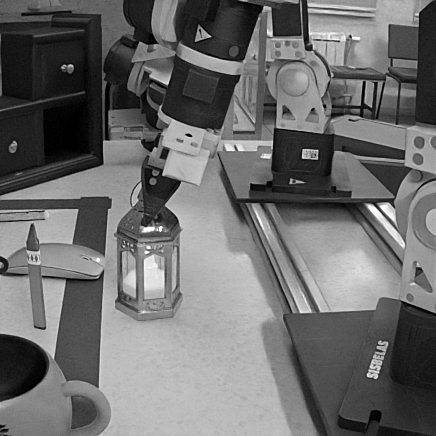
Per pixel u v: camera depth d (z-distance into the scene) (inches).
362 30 214.94
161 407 19.42
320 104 33.29
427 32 15.40
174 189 21.52
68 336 22.80
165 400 19.76
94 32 37.87
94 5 76.37
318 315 22.06
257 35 207.17
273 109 220.99
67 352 21.86
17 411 15.24
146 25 22.27
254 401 19.89
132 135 76.07
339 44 211.26
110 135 39.06
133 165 41.18
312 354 19.84
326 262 29.30
